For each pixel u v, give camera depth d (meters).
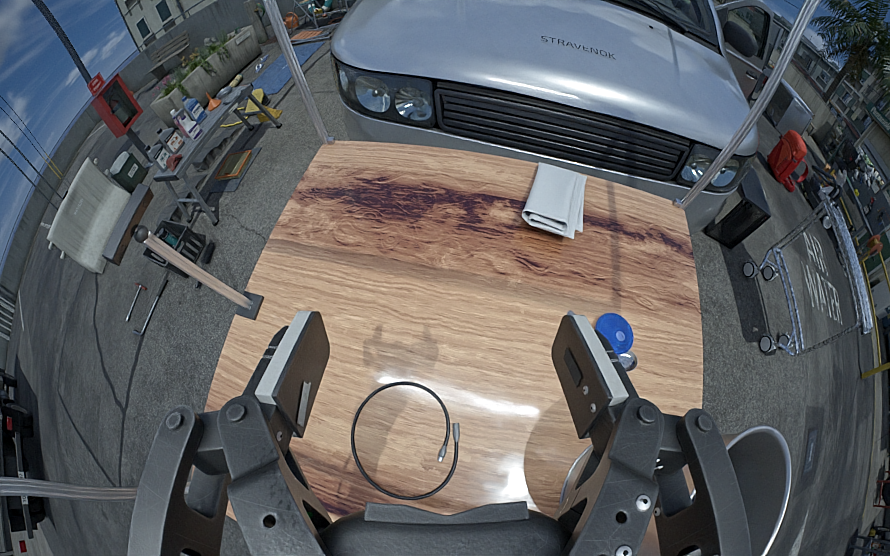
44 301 1.688
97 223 1.548
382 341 0.571
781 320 1.242
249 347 0.575
